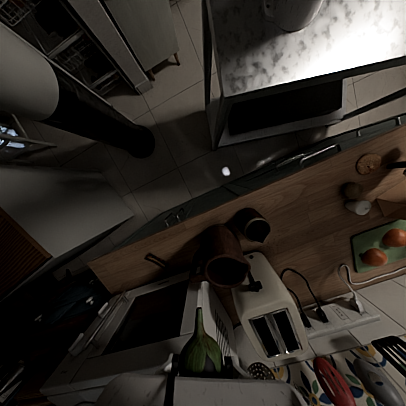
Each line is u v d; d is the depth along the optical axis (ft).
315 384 1.109
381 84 3.213
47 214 2.239
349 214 1.347
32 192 2.221
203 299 1.189
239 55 1.089
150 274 1.642
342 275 1.551
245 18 1.020
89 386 0.846
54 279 5.342
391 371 1.003
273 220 1.394
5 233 1.827
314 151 2.357
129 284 1.701
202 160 3.893
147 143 3.582
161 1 1.981
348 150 1.189
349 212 1.341
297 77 1.114
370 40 1.023
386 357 0.972
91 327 1.304
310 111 2.758
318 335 1.362
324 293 1.632
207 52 1.774
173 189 4.151
